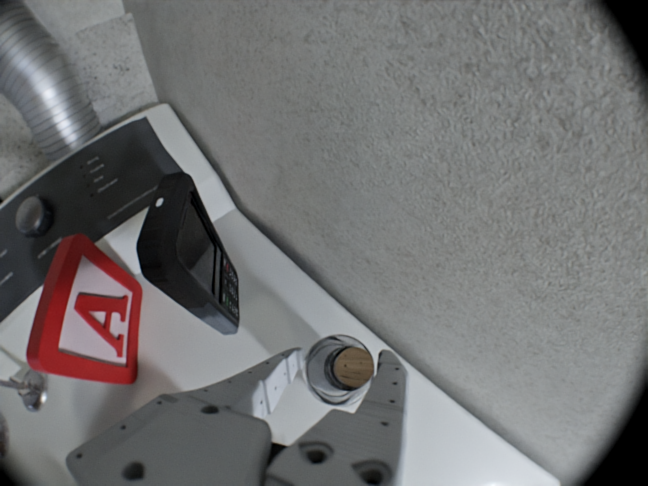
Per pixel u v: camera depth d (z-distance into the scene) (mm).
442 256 90
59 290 87
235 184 251
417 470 93
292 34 78
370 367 69
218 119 186
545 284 52
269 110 125
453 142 60
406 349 164
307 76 89
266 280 200
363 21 55
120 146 210
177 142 240
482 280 77
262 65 104
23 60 96
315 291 194
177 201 88
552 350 55
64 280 93
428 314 119
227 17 95
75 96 176
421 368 162
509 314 71
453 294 95
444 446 102
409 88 61
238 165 212
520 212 52
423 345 140
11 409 76
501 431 107
